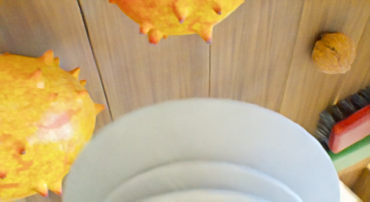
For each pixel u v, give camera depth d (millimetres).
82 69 320
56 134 234
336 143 577
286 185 69
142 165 67
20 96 227
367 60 535
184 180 62
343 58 422
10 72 232
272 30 397
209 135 65
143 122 65
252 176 62
